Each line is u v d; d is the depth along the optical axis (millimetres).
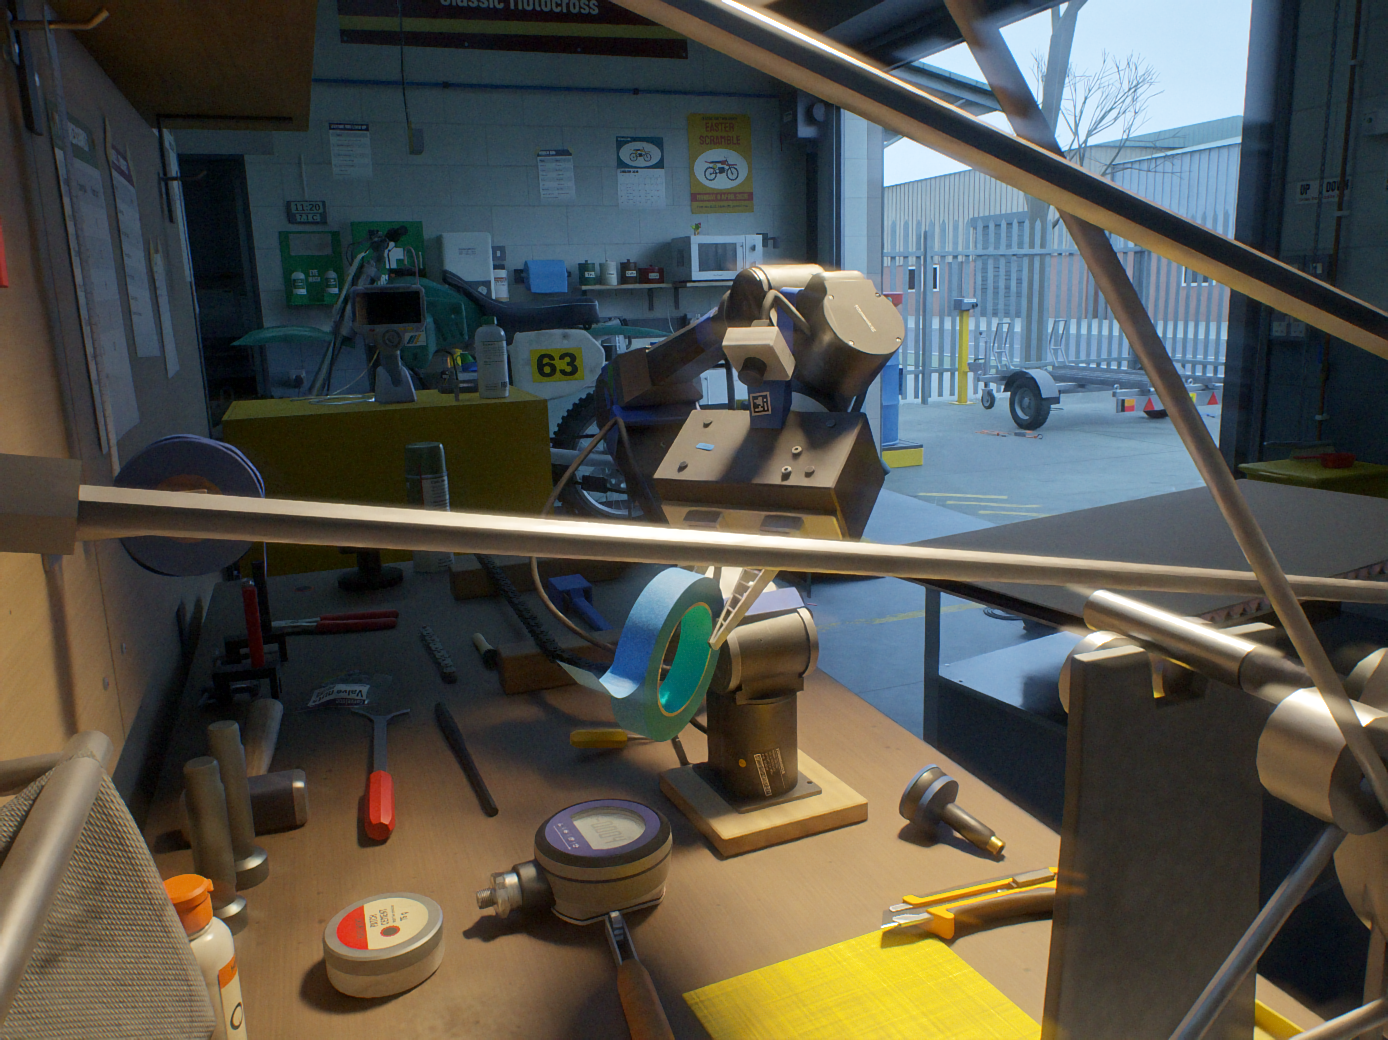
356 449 2279
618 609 1473
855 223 6466
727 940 715
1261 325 3704
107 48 1040
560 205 6322
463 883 795
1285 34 3392
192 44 1035
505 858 828
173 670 1306
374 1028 639
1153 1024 298
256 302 5846
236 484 643
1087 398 11634
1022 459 7787
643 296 6603
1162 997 297
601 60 6247
